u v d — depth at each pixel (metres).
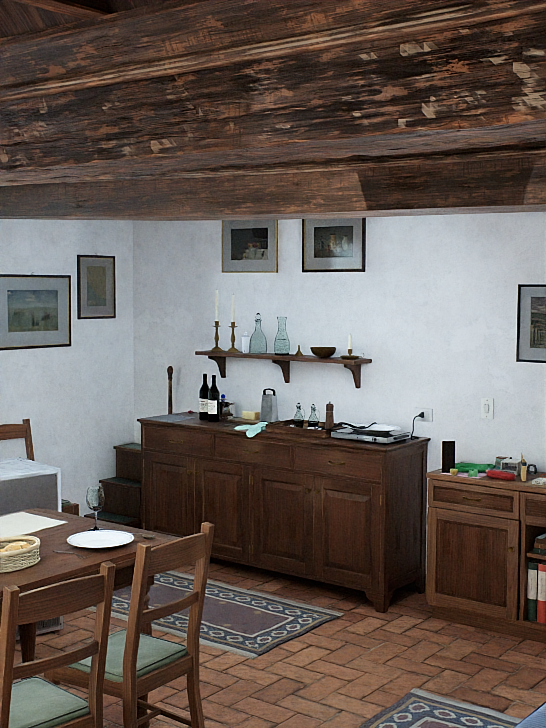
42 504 4.984
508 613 5.029
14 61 2.283
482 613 5.141
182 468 6.279
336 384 6.097
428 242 5.658
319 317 6.146
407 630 5.156
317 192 3.981
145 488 6.481
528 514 4.941
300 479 5.711
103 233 6.863
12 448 6.329
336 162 3.897
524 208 3.615
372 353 5.927
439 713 4.137
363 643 4.962
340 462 5.535
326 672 4.585
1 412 6.247
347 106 1.787
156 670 3.496
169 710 4.168
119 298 7.015
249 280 6.465
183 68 1.993
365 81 1.758
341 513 5.552
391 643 4.963
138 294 7.088
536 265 5.276
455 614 5.265
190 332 6.805
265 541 5.899
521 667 4.662
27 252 6.348
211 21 1.919
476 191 3.563
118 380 7.046
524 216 5.301
